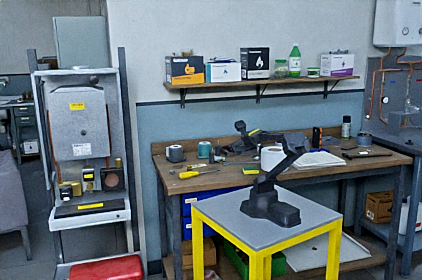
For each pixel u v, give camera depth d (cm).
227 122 247.7
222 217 155.0
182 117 238.2
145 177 240.8
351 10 253.7
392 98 279.7
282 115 258.0
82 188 211.5
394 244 234.6
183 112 237.6
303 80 232.6
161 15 219.7
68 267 218.0
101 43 295.0
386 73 272.8
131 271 202.2
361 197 287.5
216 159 218.5
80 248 295.5
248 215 155.6
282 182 200.8
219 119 245.6
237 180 190.0
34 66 190.5
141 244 251.3
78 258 281.5
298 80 231.6
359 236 296.5
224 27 231.9
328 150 232.9
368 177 292.4
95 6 542.9
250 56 224.1
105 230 323.8
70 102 177.7
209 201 171.3
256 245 132.8
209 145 226.9
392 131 265.3
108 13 211.3
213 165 213.8
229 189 192.2
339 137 270.7
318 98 262.8
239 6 231.4
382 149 237.9
